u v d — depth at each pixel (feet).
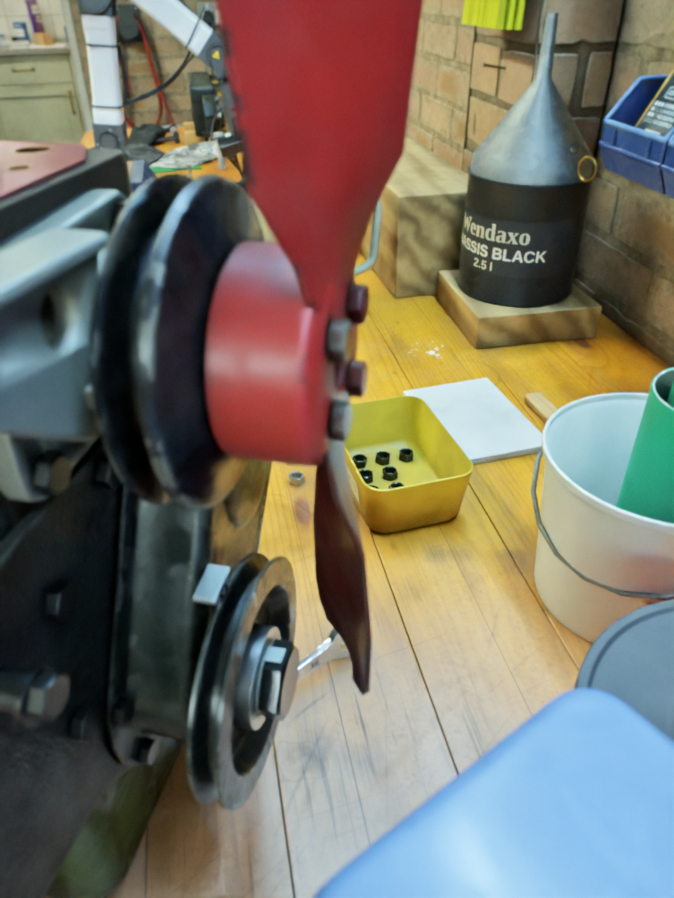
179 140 6.526
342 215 0.609
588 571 1.518
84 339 0.644
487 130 3.403
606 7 2.788
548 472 1.561
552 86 2.610
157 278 0.560
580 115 3.026
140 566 0.969
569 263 2.862
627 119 2.048
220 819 1.310
